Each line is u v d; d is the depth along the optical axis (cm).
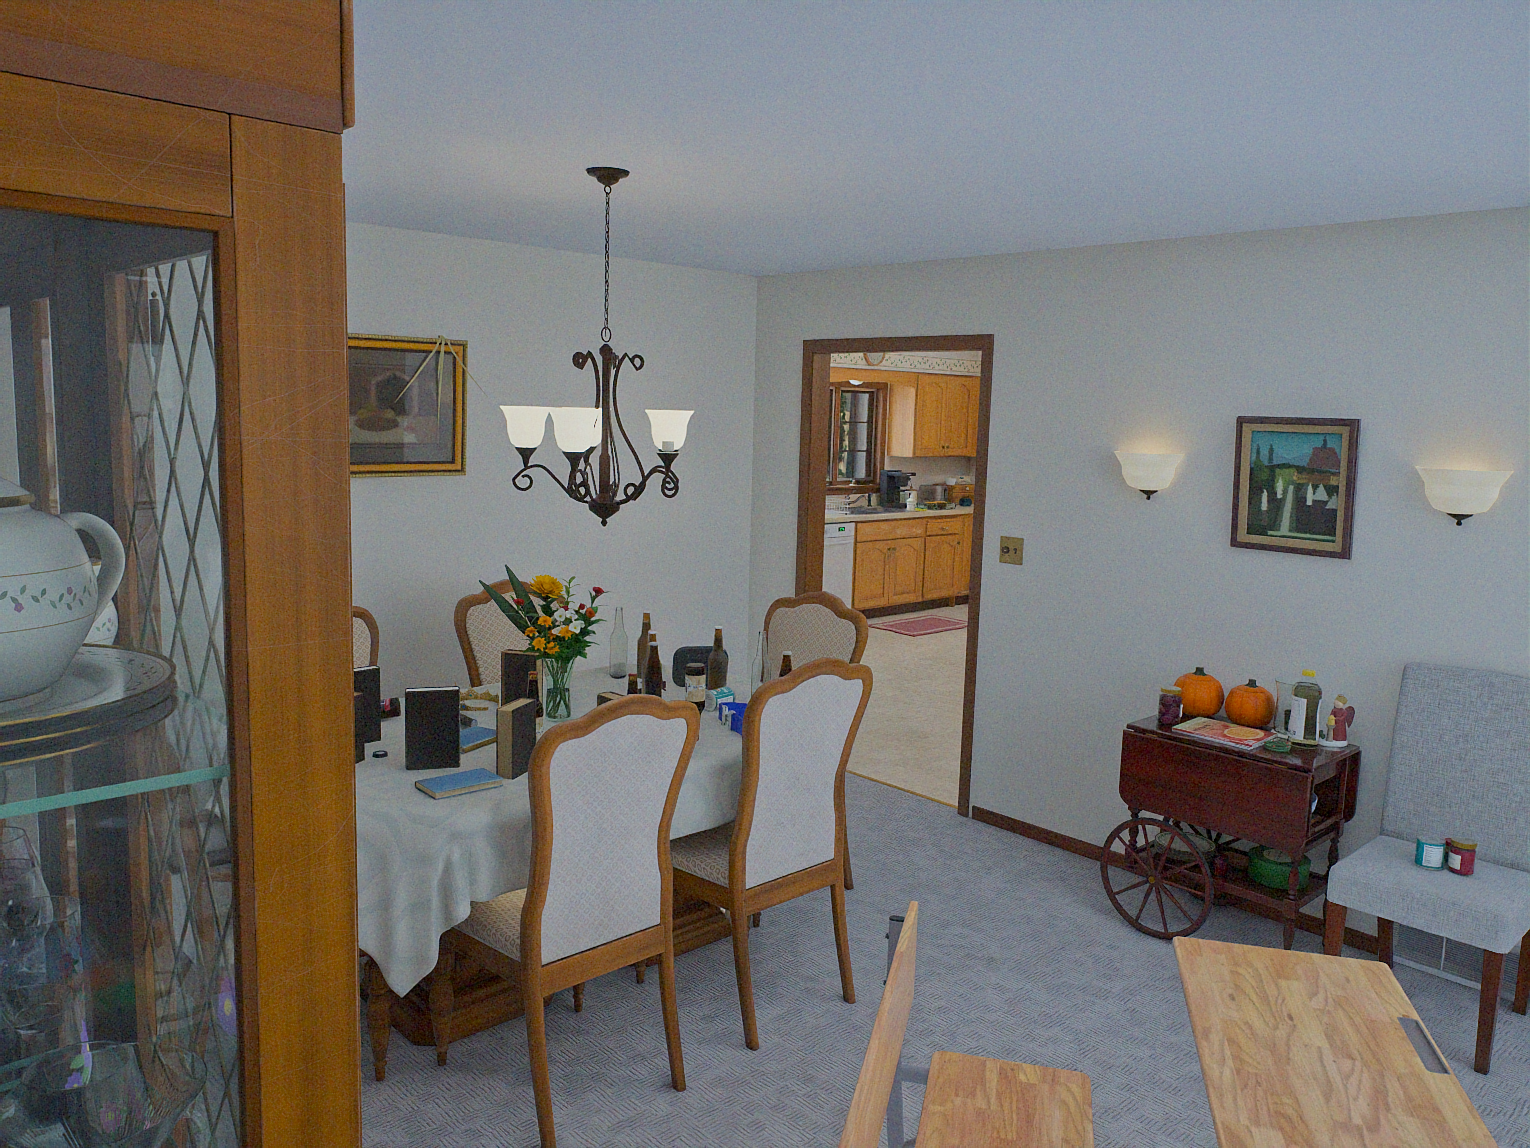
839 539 957.6
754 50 219.0
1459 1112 179.4
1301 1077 187.8
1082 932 406.1
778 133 284.6
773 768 325.4
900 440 1066.4
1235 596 423.3
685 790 327.3
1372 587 388.9
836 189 354.7
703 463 584.0
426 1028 323.4
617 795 284.7
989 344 491.8
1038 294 474.6
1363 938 397.7
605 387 343.6
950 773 581.0
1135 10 191.6
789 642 443.7
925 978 369.9
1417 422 375.5
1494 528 361.7
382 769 316.8
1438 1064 194.0
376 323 460.7
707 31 208.7
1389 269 378.4
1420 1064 192.6
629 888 295.9
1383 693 388.7
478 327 491.0
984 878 450.9
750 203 383.4
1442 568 373.1
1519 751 349.9
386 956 283.2
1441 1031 346.6
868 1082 183.5
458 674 503.5
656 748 288.6
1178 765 392.5
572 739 268.7
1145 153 294.7
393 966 282.3
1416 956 385.5
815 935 397.9
